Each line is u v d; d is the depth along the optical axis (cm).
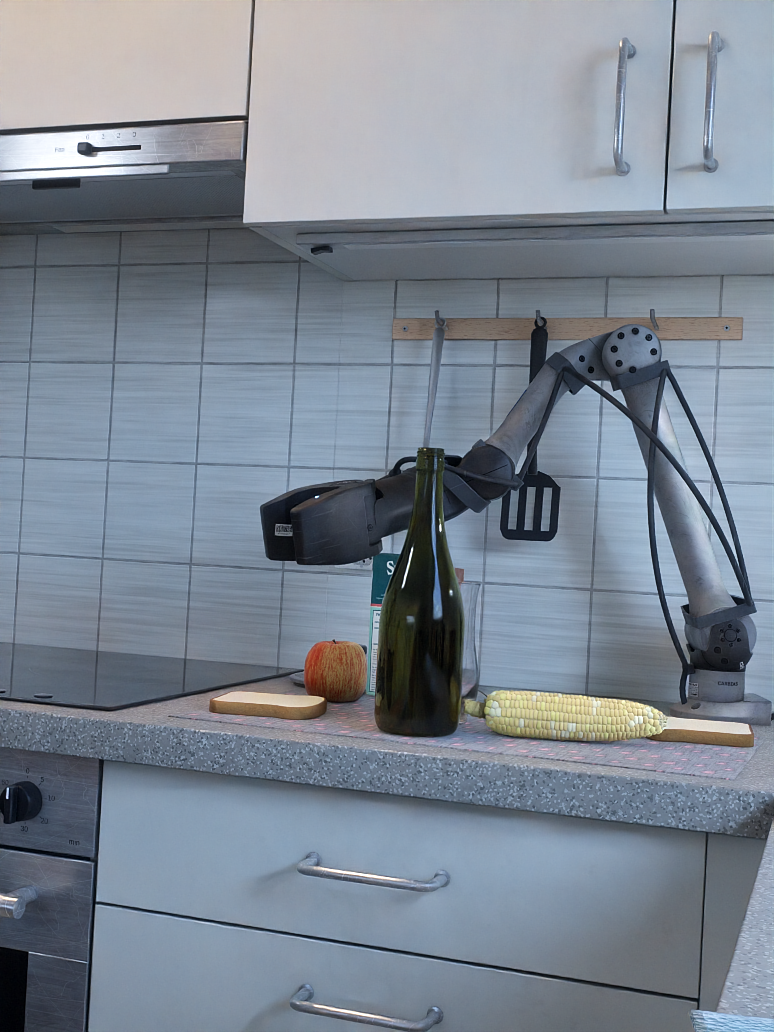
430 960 122.4
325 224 157.7
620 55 140.5
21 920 136.9
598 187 145.0
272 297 195.0
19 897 131.2
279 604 193.0
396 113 153.0
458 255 170.0
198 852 130.5
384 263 177.4
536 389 159.6
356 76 154.8
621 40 140.8
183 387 199.3
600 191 144.9
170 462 199.6
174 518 199.1
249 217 158.8
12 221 201.5
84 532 204.1
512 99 148.5
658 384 158.2
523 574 181.2
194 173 168.7
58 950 135.4
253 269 196.2
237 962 128.8
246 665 187.4
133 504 201.4
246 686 166.6
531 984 119.3
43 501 206.7
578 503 179.1
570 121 146.3
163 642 199.0
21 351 208.9
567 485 179.6
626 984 116.5
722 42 141.0
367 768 122.9
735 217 143.6
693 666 158.4
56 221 200.7
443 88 151.3
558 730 131.9
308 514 141.9
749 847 113.4
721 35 141.2
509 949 120.0
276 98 158.1
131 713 137.4
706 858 115.4
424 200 151.6
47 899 136.0
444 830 122.4
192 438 198.5
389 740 127.6
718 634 153.8
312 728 132.7
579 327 179.0
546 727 131.8
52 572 205.7
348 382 190.6
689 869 115.1
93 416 204.2
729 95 140.7
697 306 174.7
